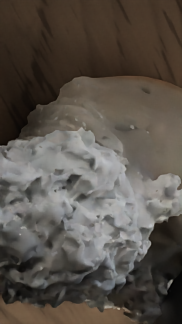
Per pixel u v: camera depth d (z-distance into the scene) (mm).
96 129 102
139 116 109
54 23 118
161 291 120
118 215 97
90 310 146
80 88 113
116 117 107
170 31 122
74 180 95
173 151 110
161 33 121
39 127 110
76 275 97
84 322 147
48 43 119
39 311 144
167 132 110
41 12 116
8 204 93
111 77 117
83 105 107
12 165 91
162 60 124
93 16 118
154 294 118
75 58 121
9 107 123
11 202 93
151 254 118
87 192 95
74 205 95
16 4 115
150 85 114
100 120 106
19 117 124
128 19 119
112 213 97
